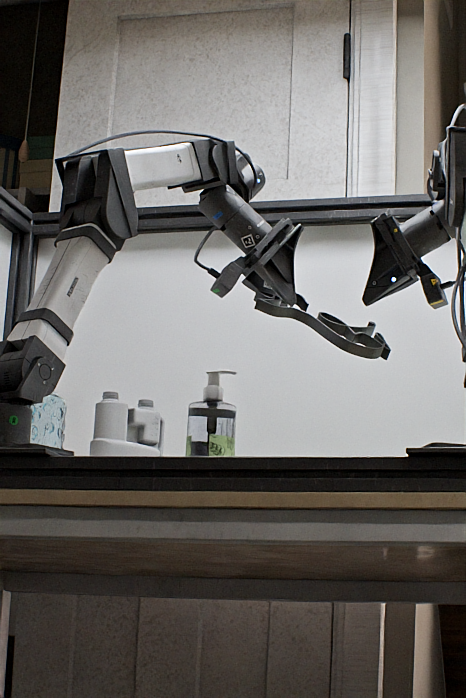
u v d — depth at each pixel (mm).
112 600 2664
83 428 2624
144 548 2018
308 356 2541
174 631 2610
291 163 2788
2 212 2605
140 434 2333
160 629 2617
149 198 2845
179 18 2946
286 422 2521
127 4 2975
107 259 1890
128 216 1905
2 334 2672
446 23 3247
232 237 2130
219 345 2592
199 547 1967
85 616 2669
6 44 4001
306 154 2785
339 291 2556
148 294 2656
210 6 2924
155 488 1591
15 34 4002
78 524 1602
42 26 3986
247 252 2132
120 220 1894
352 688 2489
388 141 2729
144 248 2682
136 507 1588
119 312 2663
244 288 2607
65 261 1851
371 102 2763
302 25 2860
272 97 2846
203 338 2604
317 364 2533
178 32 2938
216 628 2602
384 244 2063
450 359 2469
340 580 2378
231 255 2630
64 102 2951
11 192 3506
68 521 1607
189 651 2593
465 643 2873
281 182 2783
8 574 2543
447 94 3212
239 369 2570
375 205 2545
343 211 2549
